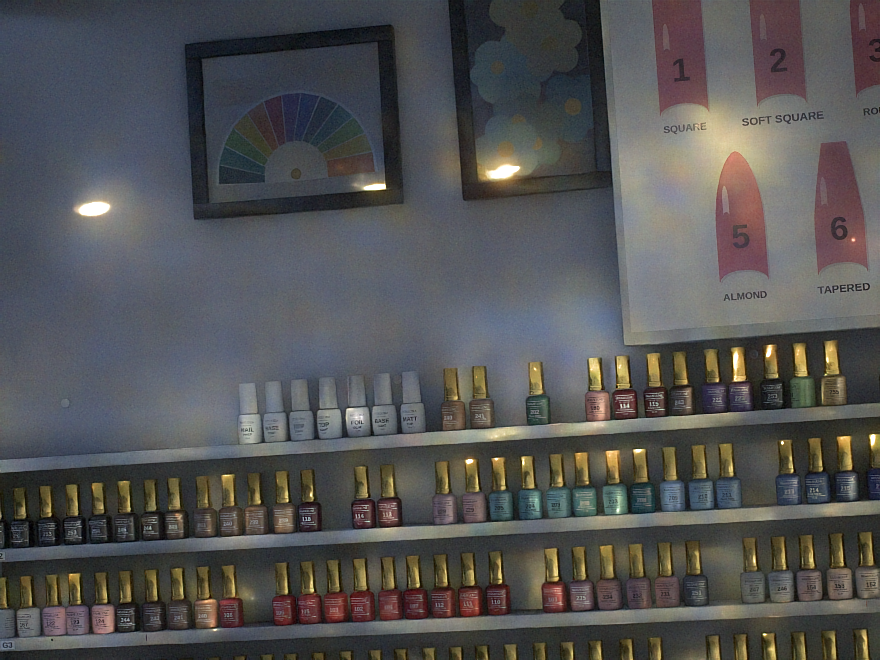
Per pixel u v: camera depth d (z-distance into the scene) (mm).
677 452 2578
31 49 2774
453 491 2635
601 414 2541
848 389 2540
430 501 2641
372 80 2666
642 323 2504
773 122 2478
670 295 2498
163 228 2729
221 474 2700
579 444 2603
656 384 2532
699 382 2578
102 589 2670
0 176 2779
